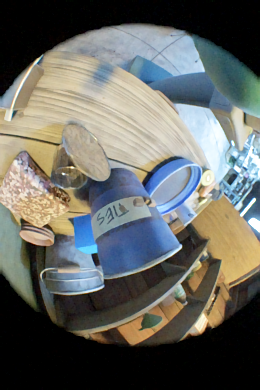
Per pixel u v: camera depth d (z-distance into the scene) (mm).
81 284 125
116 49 216
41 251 180
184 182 263
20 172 53
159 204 291
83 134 86
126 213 90
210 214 906
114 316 101
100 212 97
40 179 83
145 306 151
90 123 90
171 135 144
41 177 85
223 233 714
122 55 288
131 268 56
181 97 271
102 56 248
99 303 174
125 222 83
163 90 310
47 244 156
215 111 140
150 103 97
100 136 106
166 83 268
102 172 96
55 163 68
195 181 254
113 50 220
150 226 84
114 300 251
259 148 829
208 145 1543
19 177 54
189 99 249
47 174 101
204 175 252
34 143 66
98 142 108
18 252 85
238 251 483
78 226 167
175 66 435
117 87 70
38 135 64
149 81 386
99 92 68
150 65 292
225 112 114
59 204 109
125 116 100
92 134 98
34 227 114
